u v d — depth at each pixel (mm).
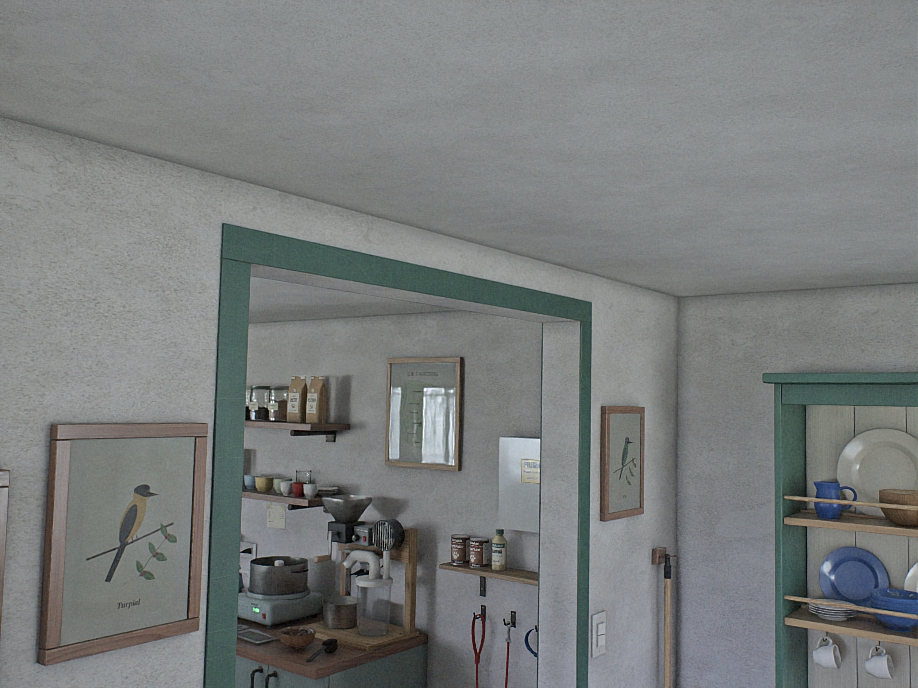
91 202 1261
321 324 4005
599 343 2482
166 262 1358
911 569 2415
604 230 1832
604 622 2447
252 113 1126
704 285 2629
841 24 830
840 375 2336
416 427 3587
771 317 2735
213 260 1429
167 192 1363
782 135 1171
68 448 1202
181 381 1374
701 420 2853
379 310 3560
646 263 2245
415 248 1841
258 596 3598
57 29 879
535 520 3111
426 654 3481
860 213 1624
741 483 2757
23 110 1133
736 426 2780
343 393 3886
